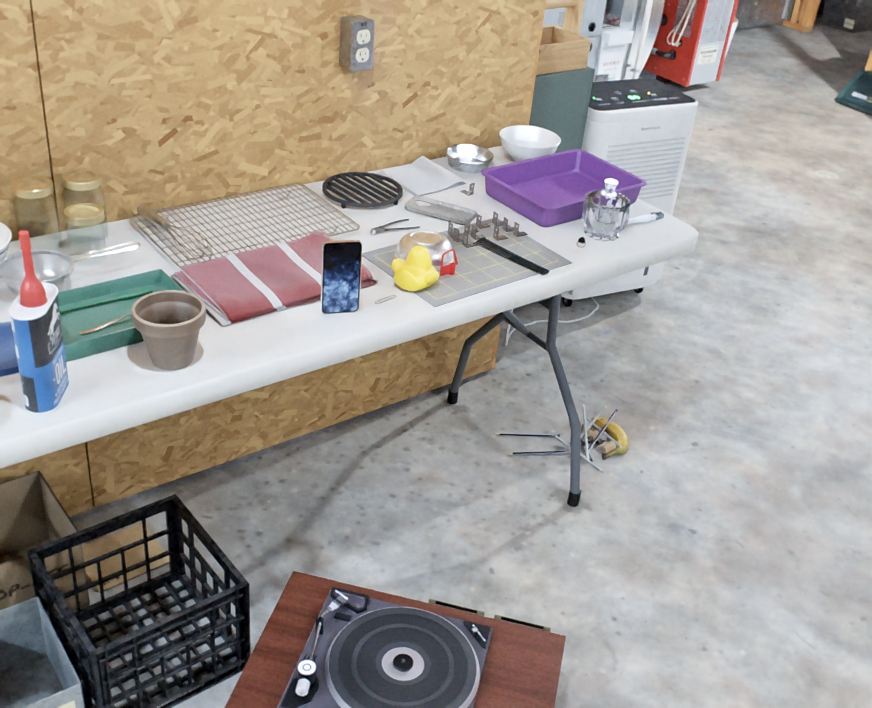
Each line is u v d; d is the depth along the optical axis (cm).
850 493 269.9
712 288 363.4
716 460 277.0
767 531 253.9
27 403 148.1
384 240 207.0
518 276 198.4
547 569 235.6
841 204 441.8
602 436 277.8
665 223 226.7
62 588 207.6
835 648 222.8
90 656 175.3
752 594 234.7
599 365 312.8
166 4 190.0
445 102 242.5
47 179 187.2
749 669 215.6
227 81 205.3
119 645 178.8
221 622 210.3
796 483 271.5
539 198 231.5
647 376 310.0
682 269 374.2
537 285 197.5
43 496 221.1
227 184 217.0
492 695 185.8
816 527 256.9
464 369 280.8
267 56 208.0
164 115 200.6
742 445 284.0
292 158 223.8
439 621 195.1
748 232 407.7
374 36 221.3
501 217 221.6
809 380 316.4
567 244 213.0
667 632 222.4
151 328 154.1
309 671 178.4
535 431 280.9
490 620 201.1
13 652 196.2
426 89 237.1
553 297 239.7
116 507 240.3
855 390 313.8
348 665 184.4
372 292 188.3
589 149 307.8
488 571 233.3
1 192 188.4
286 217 212.0
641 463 272.9
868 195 453.7
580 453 250.3
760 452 281.9
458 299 188.8
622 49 483.8
